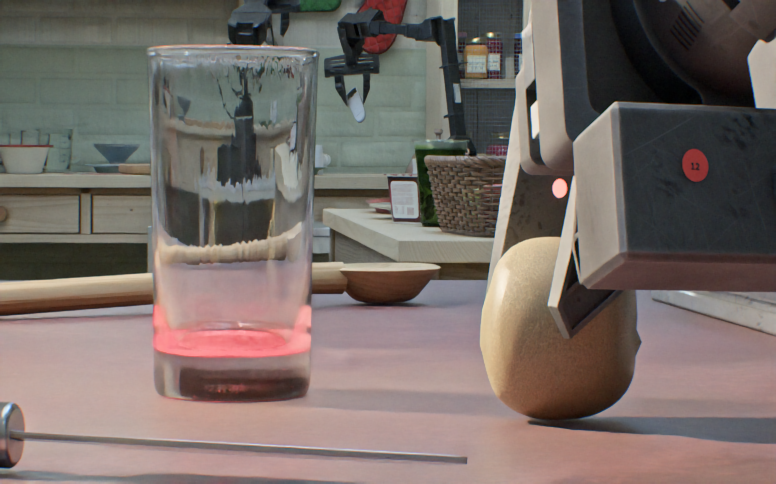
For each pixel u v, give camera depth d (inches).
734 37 20.97
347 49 230.56
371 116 259.39
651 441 25.27
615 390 26.72
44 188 232.85
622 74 22.29
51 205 232.99
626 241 18.72
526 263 26.57
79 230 234.22
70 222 233.25
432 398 29.41
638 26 21.94
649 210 18.84
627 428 26.42
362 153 259.47
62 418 27.00
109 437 22.11
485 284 53.62
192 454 23.95
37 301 42.25
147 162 256.96
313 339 38.18
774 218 19.15
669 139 19.02
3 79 254.97
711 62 21.51
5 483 21.83
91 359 34.38
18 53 255.02
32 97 255.36
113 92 256.36
